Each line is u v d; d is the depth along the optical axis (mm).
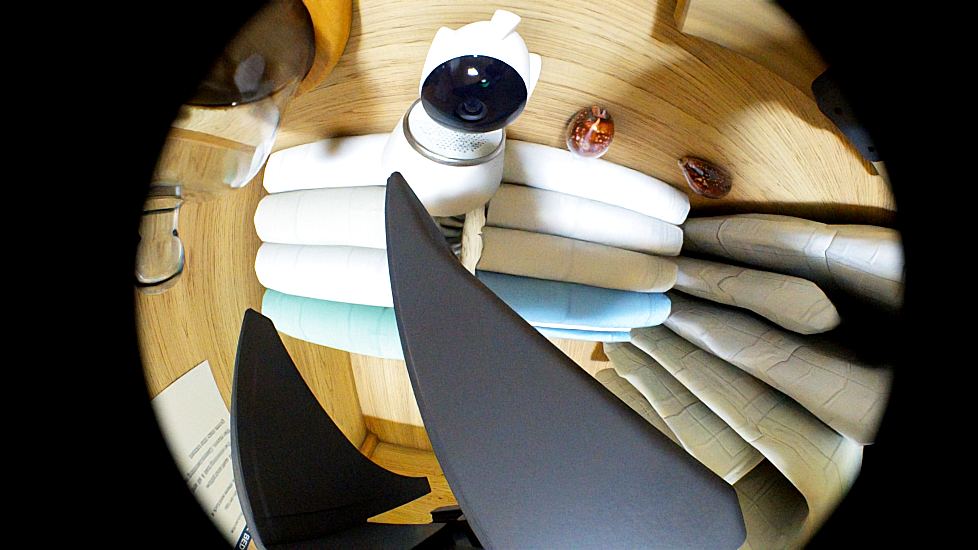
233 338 160
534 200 242
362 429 592
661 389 359
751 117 73
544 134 211
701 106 93
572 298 266
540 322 282
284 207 181
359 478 58
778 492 99
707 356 295
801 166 75
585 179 239
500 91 74
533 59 78
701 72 64
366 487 58
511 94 77
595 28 62
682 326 324
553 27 67
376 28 55
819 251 103
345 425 490
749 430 151
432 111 82
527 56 70
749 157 117
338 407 470
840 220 78
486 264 253
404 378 600
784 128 58
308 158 177
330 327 225
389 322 240
